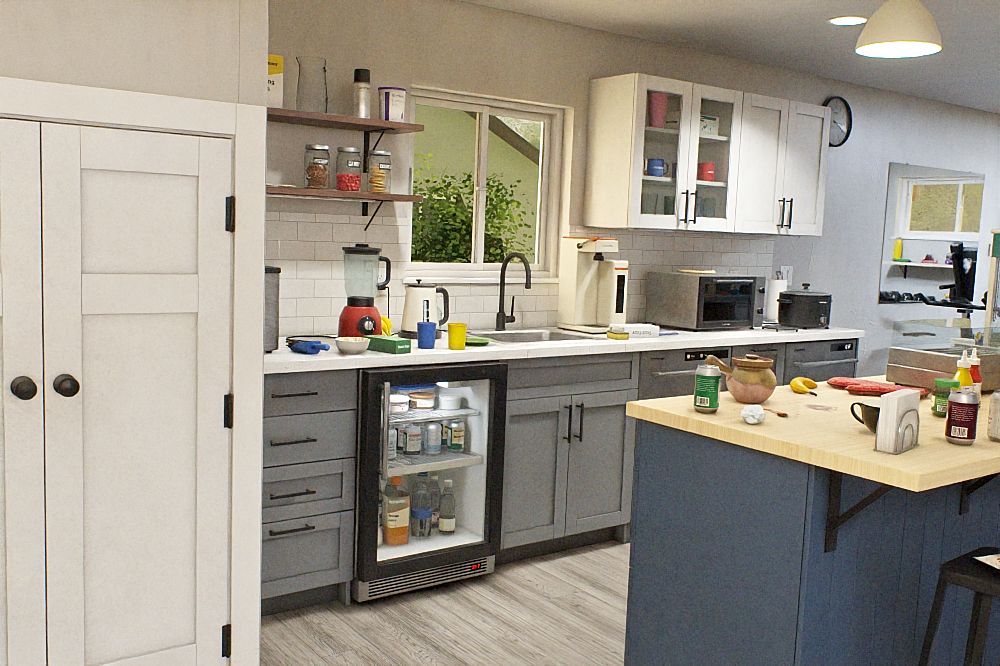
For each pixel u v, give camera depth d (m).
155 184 2.382
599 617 3.369
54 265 2.255
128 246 2.360
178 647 2.542
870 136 5.915
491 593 3.550
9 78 2.154
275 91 3.458
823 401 2.727
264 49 2.510
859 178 5.895
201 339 2.484
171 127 2.377
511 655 3.040
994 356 2.981
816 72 5.437
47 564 2.320
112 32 2.285
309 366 3.134
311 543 3.253
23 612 2.300
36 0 2.182
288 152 3.678
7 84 2.153
